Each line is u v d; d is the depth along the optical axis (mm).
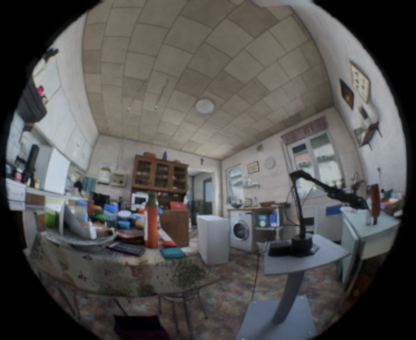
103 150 2000
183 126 2183
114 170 2091
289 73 871
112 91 1071
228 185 3554
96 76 695
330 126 1153
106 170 1969
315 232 1109
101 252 211
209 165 3628
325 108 1170
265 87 1215
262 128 2173
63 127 623
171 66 957
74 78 404
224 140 2715
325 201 1189
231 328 213
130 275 208
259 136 2473
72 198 855
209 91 1396
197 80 1204
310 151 1589
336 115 994
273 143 2327
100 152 1946
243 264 1281
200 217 1972
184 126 2185
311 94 1046
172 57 835
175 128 2229
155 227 431
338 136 1025
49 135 372
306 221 1314
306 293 303
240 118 1941
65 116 590
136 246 370
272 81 1085
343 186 895
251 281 822
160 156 2828
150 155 2419
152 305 410
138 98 1360
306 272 603
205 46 728
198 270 338
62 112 491
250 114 1814
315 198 1372
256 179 2627
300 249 342
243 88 1298
